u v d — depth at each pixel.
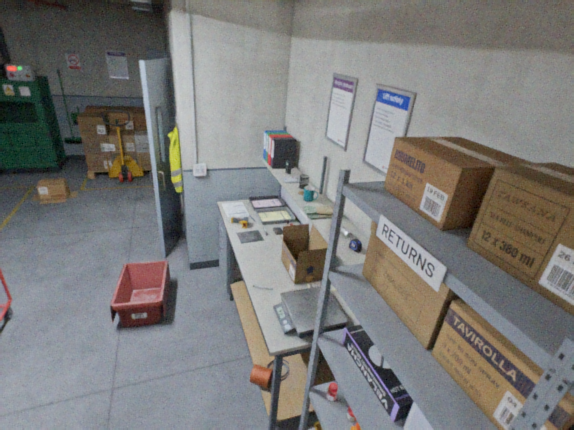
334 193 2.446
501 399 0.793
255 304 2.108
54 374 2.522
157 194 3.517
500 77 1.182
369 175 1.999
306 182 2.764
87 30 5.628
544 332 0.598
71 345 2.757
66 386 2.447
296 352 1.873
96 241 4.096
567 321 0.629
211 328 3.030
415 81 1.575
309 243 2.551
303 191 2.565
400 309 1.108
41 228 4.253
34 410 2.282
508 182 0.727
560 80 1.008
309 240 2.546
